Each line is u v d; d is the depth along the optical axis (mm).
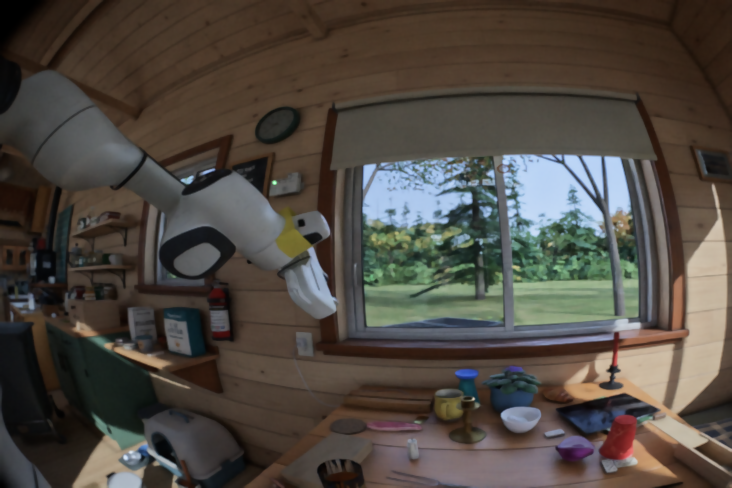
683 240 903
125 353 875
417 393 950
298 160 1120
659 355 892
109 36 595
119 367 1012
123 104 1212
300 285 394
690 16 682
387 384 1021
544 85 1002
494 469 471
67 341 824
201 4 730
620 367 913
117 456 684
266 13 969
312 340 1064
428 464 504
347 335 1125
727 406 768
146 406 1102
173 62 1116
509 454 527
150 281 1285
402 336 1109
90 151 149
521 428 604
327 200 1069
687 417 810
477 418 735
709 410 799
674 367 877
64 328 798
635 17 924
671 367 879
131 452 758
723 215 875
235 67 1259
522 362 964
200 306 1158
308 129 1128
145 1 492
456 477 450
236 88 1230
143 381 1155
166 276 1369
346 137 1060
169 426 841
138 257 1238
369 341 1079
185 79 1316
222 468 861
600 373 922
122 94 1191
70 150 126
